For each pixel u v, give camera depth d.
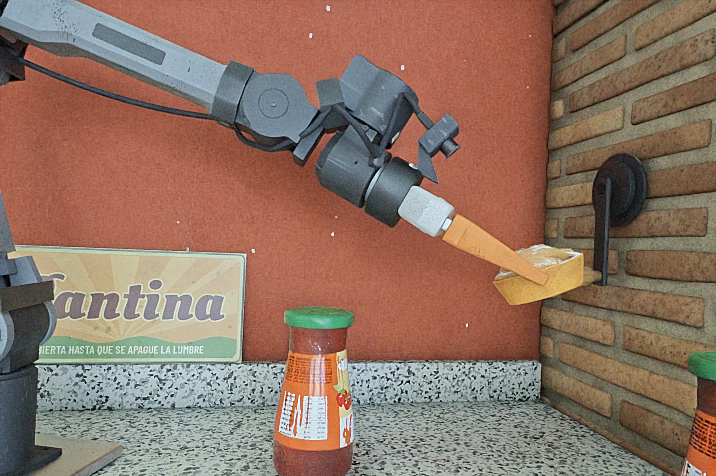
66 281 0.620
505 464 0.510
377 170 0.445
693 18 0.506
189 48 0.655
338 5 0.695
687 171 0.503
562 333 0.705
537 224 0.758
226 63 0.664
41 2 0.413
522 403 0.716
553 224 0.731
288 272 0.682
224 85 0.427
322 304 0.692
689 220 0.500
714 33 0.485
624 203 0.569
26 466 0.425
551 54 0.762
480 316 0.740
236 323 0.657
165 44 0.427
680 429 0.499
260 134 0.425
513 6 0.749
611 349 0.606
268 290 0.676
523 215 0.754
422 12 0.720
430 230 0.393
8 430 0.413
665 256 0.526
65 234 0.625
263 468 0.477
